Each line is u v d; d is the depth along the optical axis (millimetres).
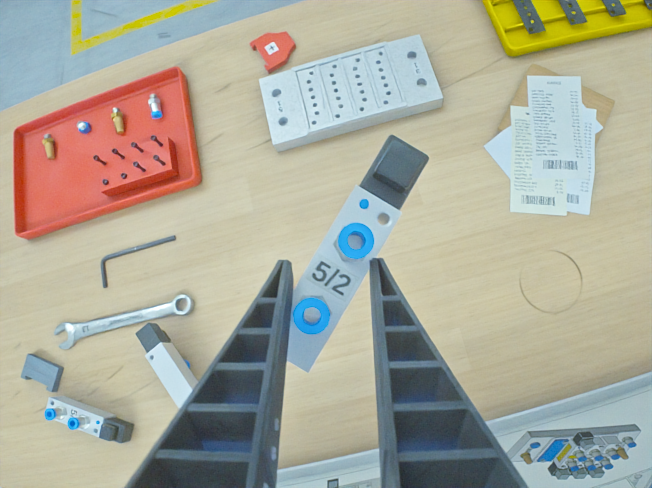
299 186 505
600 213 457
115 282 509
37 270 527
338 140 511
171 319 491
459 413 123
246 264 494
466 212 476
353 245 177
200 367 476
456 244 470
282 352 150
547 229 461
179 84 552
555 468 351
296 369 463
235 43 558
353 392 451
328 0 555
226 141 529
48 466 473
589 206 459
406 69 498
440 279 464
